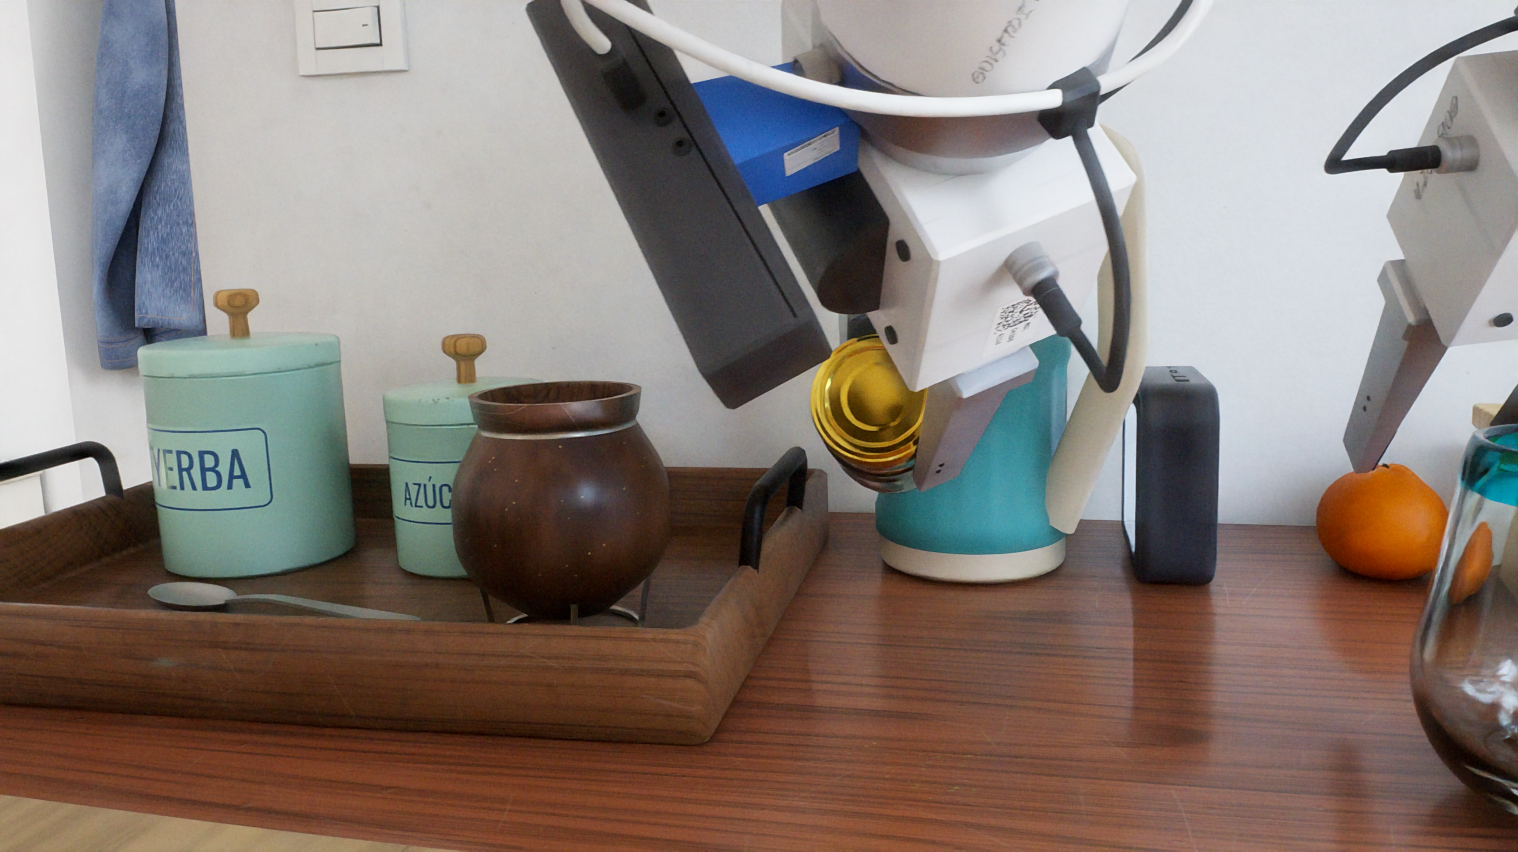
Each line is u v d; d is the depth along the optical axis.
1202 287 0.679
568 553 0.458
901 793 0.375
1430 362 0.446
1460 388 0.658
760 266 0.282
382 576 0.600
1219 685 0.452
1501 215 0.359
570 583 0.463
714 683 0.418
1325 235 0.661
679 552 0.626
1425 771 0.378
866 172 0.332
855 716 0.433
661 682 0.409
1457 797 0.360
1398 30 0.636
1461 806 0.355
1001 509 0.571
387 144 0.776
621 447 0.473
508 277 0.773
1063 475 0.572
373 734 0.431
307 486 0.613
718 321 0.279
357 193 0.786
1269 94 0.655
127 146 1.713
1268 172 0.662
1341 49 0.643
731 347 0.276
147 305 1.752
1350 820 0.350
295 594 0.575
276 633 0.434
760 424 0.751
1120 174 0.318
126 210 1.726
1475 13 0.626
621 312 0.759
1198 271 0.678
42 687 0.458
